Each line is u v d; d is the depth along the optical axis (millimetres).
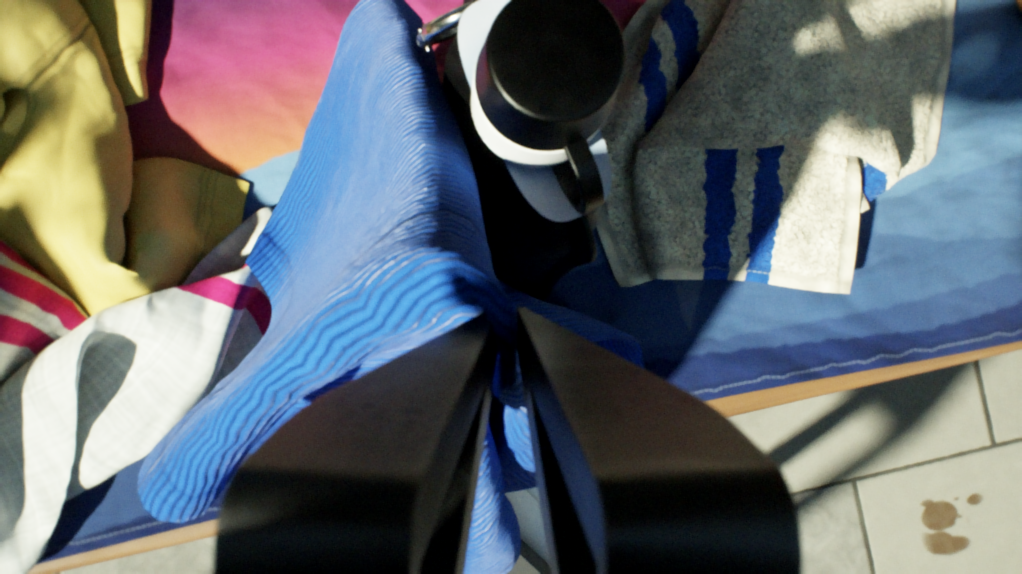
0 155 367
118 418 351
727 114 355
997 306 413
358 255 179
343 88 311
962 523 1454
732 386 400
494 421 210
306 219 337
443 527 109
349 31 319
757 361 402
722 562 70
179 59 382
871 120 352
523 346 135
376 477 73
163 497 207
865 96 354
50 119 349
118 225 333
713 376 400
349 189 288
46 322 347
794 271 382
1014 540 1461
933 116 407
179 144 381
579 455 81
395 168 210
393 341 160
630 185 393
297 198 343
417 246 149
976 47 415
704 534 70
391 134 226
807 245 376
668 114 371
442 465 85
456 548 107
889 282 408
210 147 382
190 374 349
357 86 290
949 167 412
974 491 1457
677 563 70
